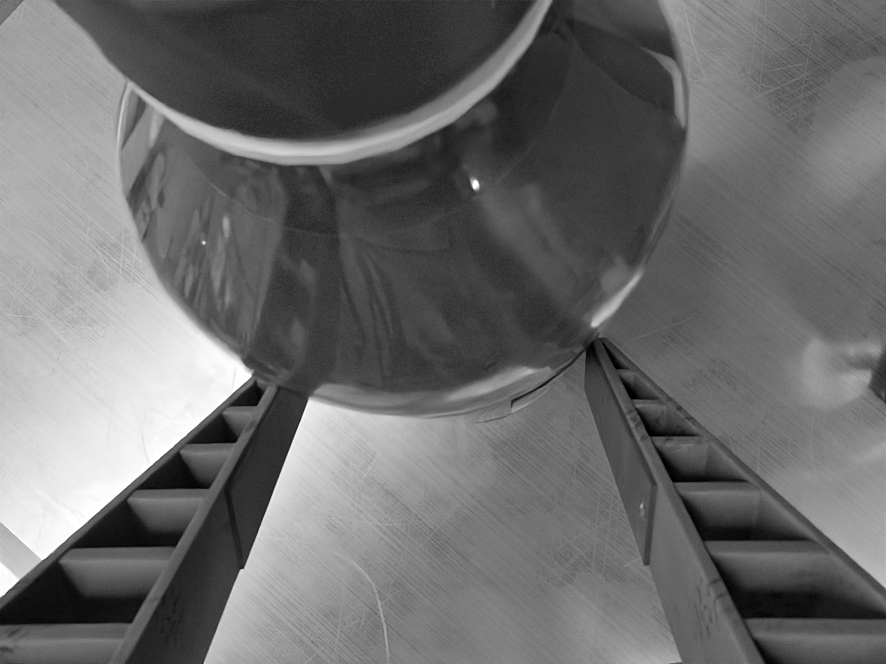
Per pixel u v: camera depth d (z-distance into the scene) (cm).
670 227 32.9
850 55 33.5
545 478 32.0
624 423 13.1
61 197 33.8
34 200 33.8
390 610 31.6
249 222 7.2
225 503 11.5
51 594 9.9
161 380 32.8
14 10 34.7
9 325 33.2
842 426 31.9
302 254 7.2
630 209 8.0
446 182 7.0
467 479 32.1
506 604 31.5
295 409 15.9
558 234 7.5
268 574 31.9
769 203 32.9
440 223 6.9
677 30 33.8
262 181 7.2
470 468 32.1
